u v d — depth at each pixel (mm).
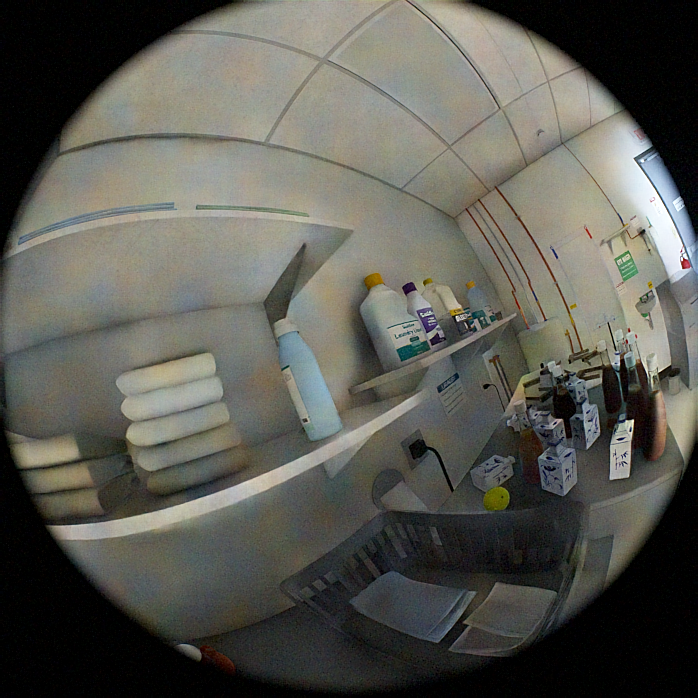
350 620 263
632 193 796
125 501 167
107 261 237
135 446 337
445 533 508
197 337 522
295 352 351
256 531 415
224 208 368
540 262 1931
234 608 257
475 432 1090
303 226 429
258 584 336
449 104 947
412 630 186
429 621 198
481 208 2263
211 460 246
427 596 276
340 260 949
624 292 1238
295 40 391
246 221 351
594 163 1042
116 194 431
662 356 874
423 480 771
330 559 361
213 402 311
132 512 129
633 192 778
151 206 255
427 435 869
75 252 170
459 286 1653
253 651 133
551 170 1495
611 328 1422
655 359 179
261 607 295
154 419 223
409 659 108
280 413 584
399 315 703
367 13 267
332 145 1151
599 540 148
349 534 537
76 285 216
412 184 1754
